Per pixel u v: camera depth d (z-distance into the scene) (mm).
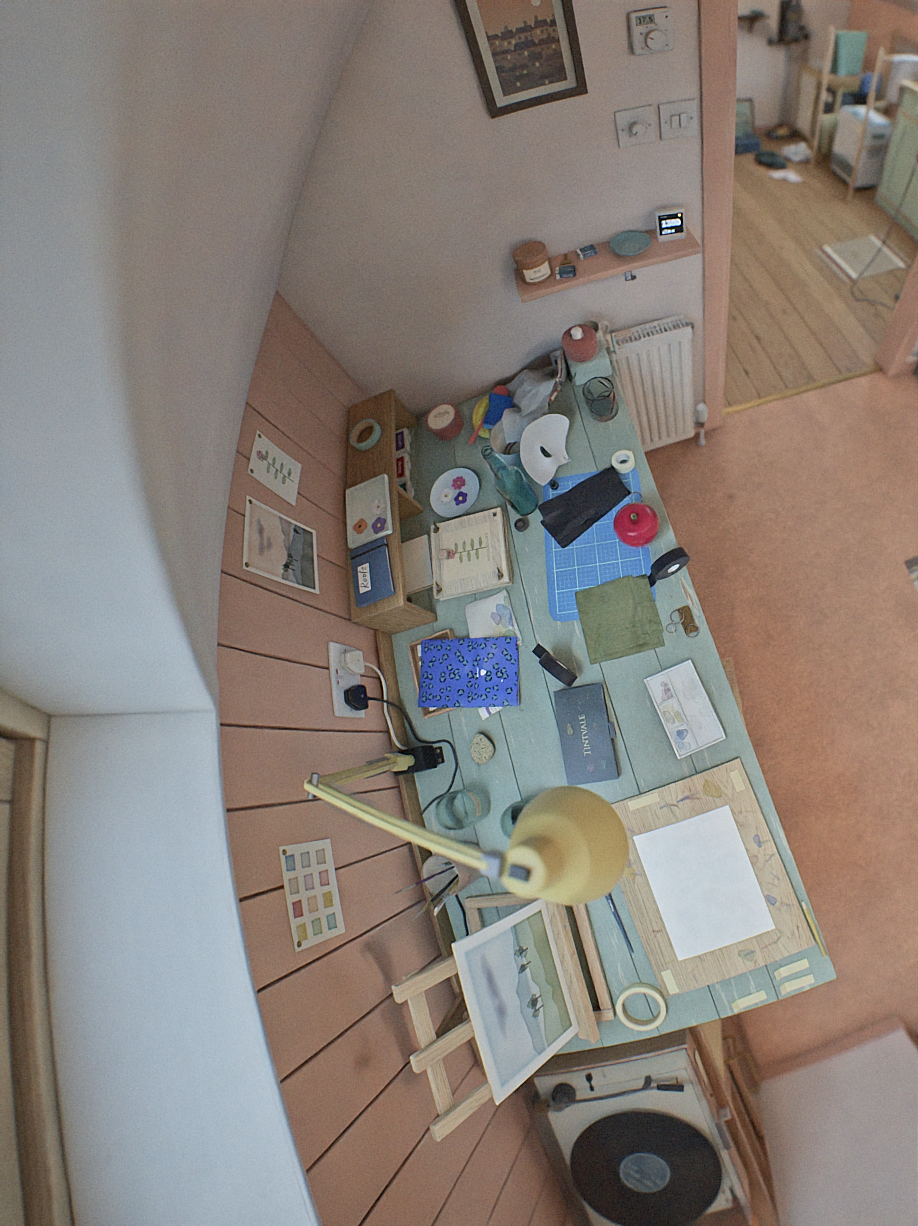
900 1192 496
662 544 1072
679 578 1036
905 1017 1081
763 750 1554
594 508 1104
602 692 921
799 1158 668
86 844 257
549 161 910
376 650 973
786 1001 1160
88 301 79
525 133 836
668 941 716
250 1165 183
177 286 164
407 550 1102
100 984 202
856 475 1977
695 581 1837
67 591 163
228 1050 237
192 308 204
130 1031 196
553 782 870
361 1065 399
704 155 990
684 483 2019
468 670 959
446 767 890
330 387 1090
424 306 1130
